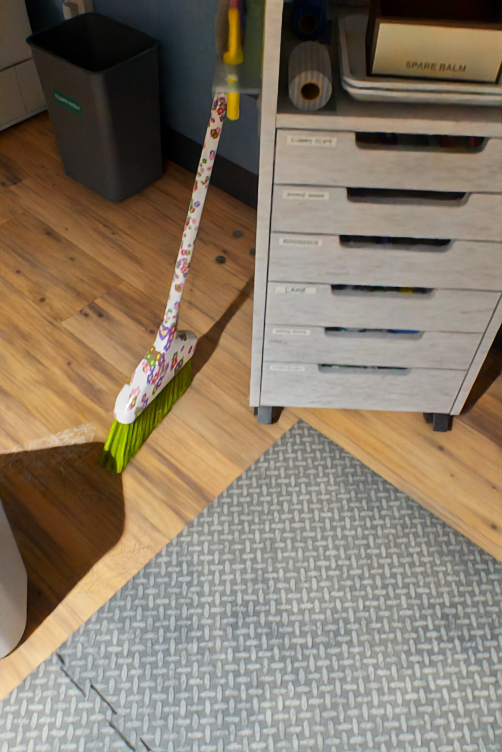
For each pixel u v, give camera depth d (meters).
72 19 1.629
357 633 1.066
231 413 1.343
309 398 1.250
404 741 0.971
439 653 1.050
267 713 0.989
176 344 1.262
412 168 0.861
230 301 1.542
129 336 1.466
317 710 0.994
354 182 0.881
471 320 1.074
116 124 1.590
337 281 1.018
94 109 1.545
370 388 1.220
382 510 1.204
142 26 1.656
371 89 0.808
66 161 1.780
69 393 1.364
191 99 1.689
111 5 1.689
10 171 1.837
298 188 0.891
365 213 0.919
